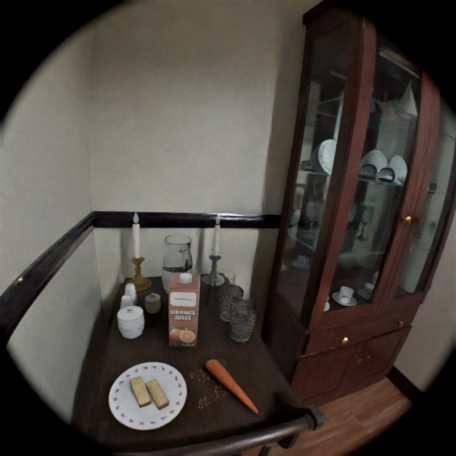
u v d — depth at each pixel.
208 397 0.447
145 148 0.789
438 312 1.020
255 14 0.738
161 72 0.724
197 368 0.518
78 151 0.632
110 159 0.765
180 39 0.704
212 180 0.897
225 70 0.780
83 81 0.609
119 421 0.358
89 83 0.667
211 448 0.282
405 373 1.159
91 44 0.613
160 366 0.496
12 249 0.324
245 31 0.752
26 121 0.340
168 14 0.663
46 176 0.443
